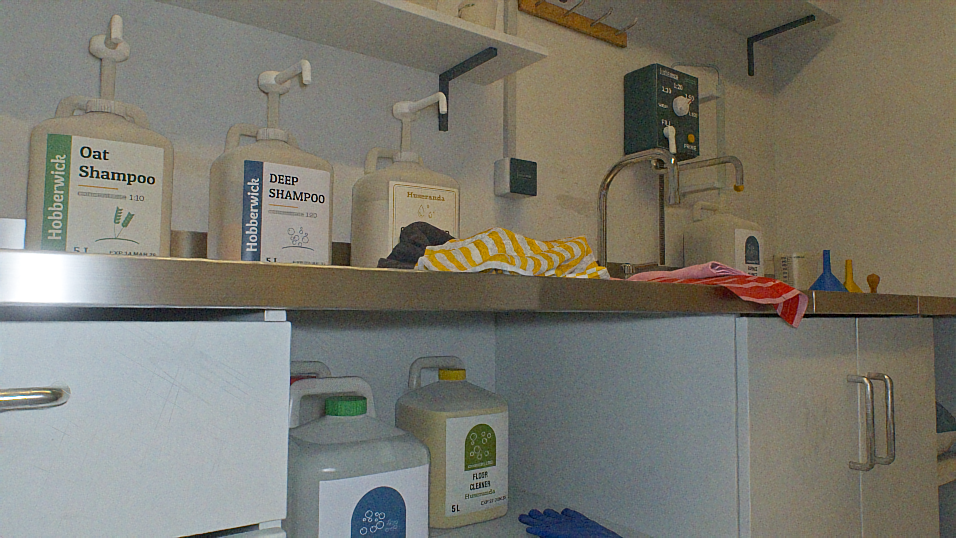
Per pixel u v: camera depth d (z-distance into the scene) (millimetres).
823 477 982
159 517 449
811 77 2009
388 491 675
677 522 956
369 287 524
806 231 2002
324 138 1186
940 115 1716
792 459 932
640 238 1687
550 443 1191
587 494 1108
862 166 1874
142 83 1012
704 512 919
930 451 1223
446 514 1010
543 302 633
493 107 1422
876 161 1843
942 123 1711
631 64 1701
